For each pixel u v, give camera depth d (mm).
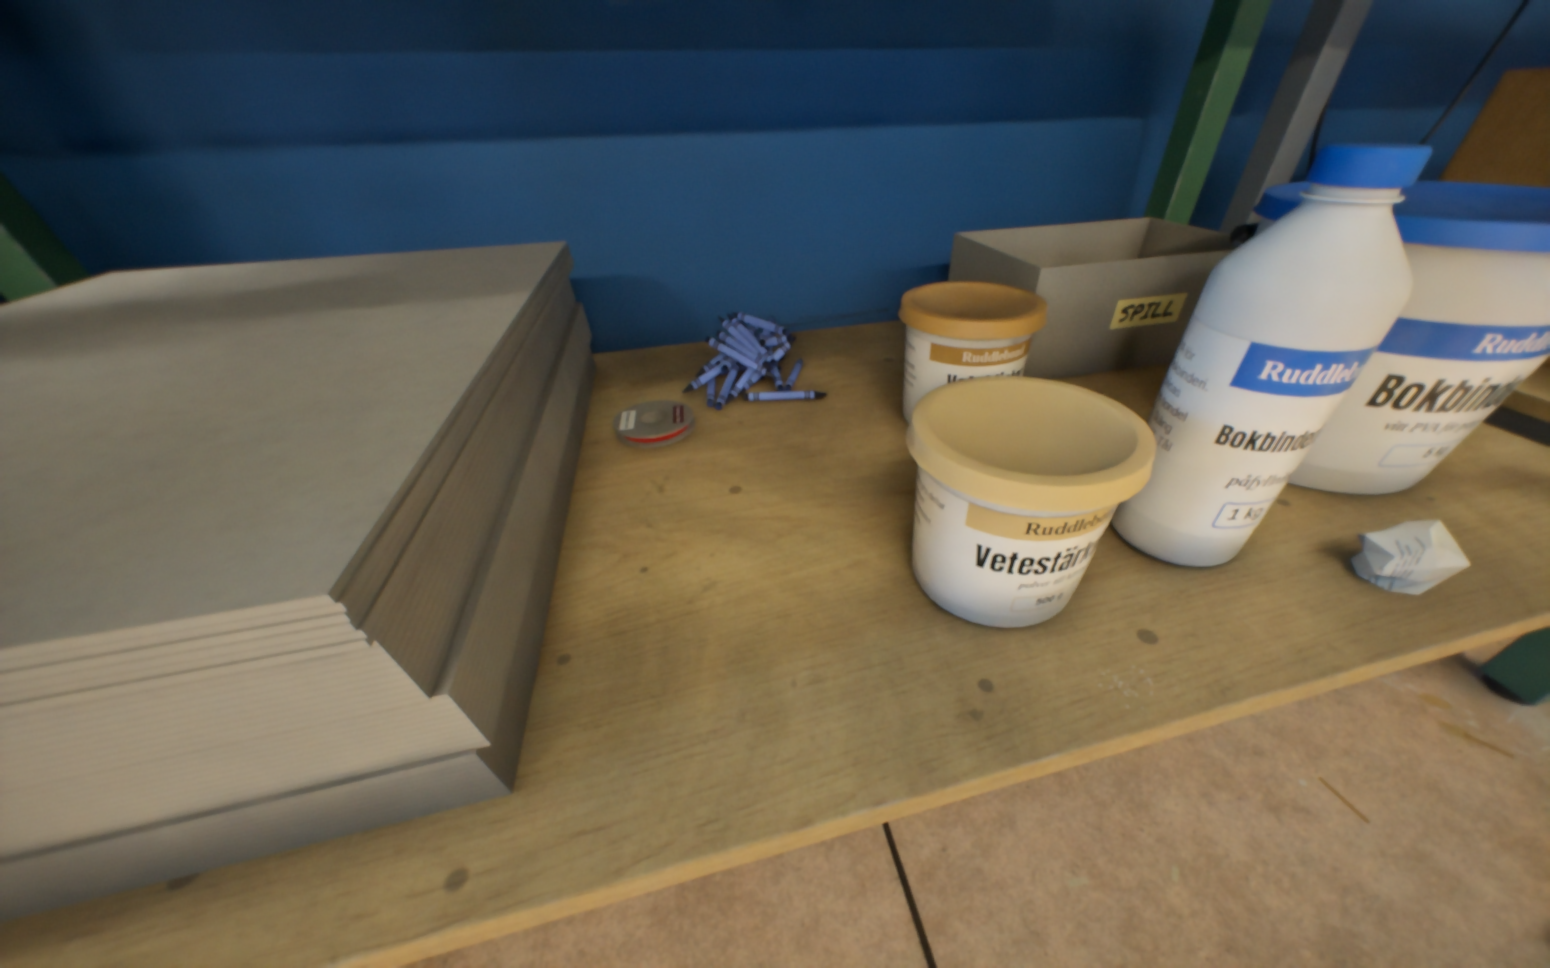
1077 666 296
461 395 261
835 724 271
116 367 302
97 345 333
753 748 262
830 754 259
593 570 366
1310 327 251
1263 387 273
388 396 262
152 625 147
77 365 306
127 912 213
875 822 248
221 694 172
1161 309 576
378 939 205
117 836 200
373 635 171
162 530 180
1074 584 308
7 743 163
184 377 288
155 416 250
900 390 585
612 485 449
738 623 326
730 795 245
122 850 204
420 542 206
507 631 261
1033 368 582
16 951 204
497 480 296
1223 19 622
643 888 227
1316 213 248
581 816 239
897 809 245
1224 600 332
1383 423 373
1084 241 707
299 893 217
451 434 242
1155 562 360
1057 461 256
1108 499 245
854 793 244
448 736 215
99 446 228
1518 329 320
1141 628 316
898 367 636
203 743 183
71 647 145
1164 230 694
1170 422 318
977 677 292
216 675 161
